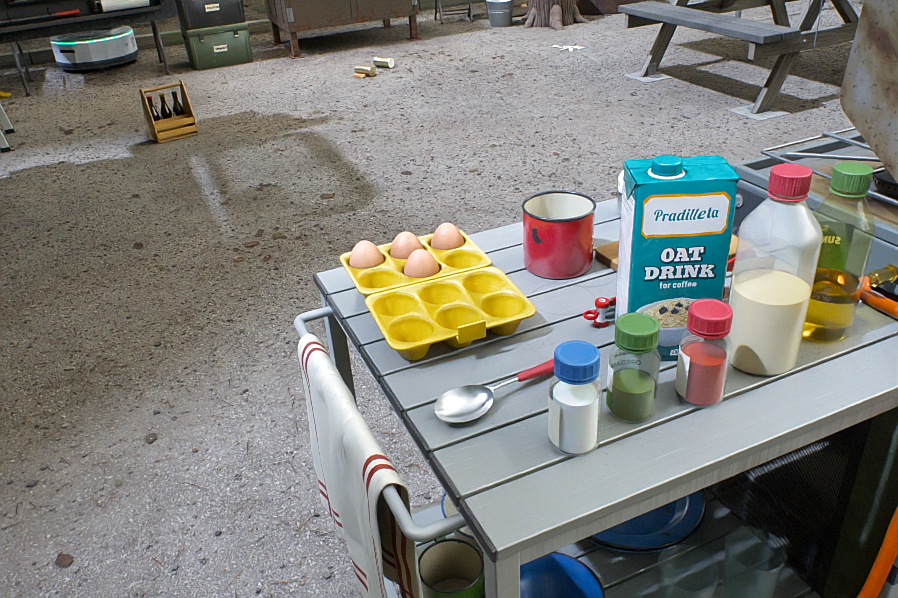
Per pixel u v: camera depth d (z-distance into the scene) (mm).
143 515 1762
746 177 1045
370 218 3168
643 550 1064
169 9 3903
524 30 6380
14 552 1687
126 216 3352
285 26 5922
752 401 686
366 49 6107
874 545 937
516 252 973
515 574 585
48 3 3570
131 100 5140
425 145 3943
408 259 864
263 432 1997
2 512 1799
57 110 5030
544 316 834
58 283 2824
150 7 3782
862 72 843
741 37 3838
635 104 4344
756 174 1028
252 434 1992
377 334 823
